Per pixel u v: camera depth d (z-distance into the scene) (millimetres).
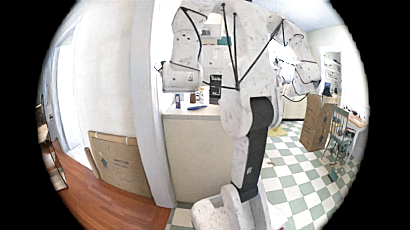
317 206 761
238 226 512
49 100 3574
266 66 496
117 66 1009
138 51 754
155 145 922
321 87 2767
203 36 1765
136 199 1164
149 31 719
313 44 2769
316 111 1738
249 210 660
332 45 1841
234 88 453
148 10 672
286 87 724
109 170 1223
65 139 1592
